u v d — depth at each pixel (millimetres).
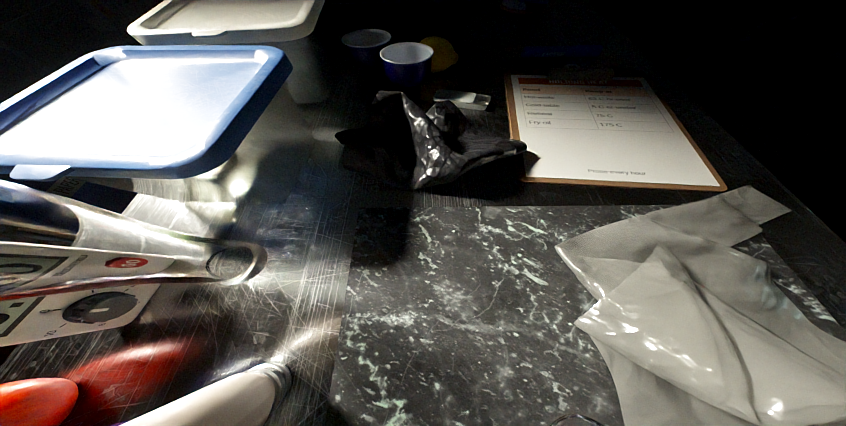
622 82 293
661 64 1882
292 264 181
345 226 198
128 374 146
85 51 1330
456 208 204
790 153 1339
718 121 1502
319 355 148
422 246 186
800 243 179
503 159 234
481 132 253
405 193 215
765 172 216
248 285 174
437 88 304
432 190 216
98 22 1090
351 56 276
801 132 1429
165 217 208
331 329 156
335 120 275
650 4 1734
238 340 154
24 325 116
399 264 178
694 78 1765
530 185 216
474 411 131
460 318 157
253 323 160
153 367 148
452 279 171
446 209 204
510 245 184
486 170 227
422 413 132
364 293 168
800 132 1430
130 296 148
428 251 183
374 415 132
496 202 207
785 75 1753
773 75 1758
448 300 163
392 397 136
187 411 86
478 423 129
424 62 242
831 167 1003
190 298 170
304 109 288
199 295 171
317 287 171
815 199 1173
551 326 153
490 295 164
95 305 132
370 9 456
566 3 444
